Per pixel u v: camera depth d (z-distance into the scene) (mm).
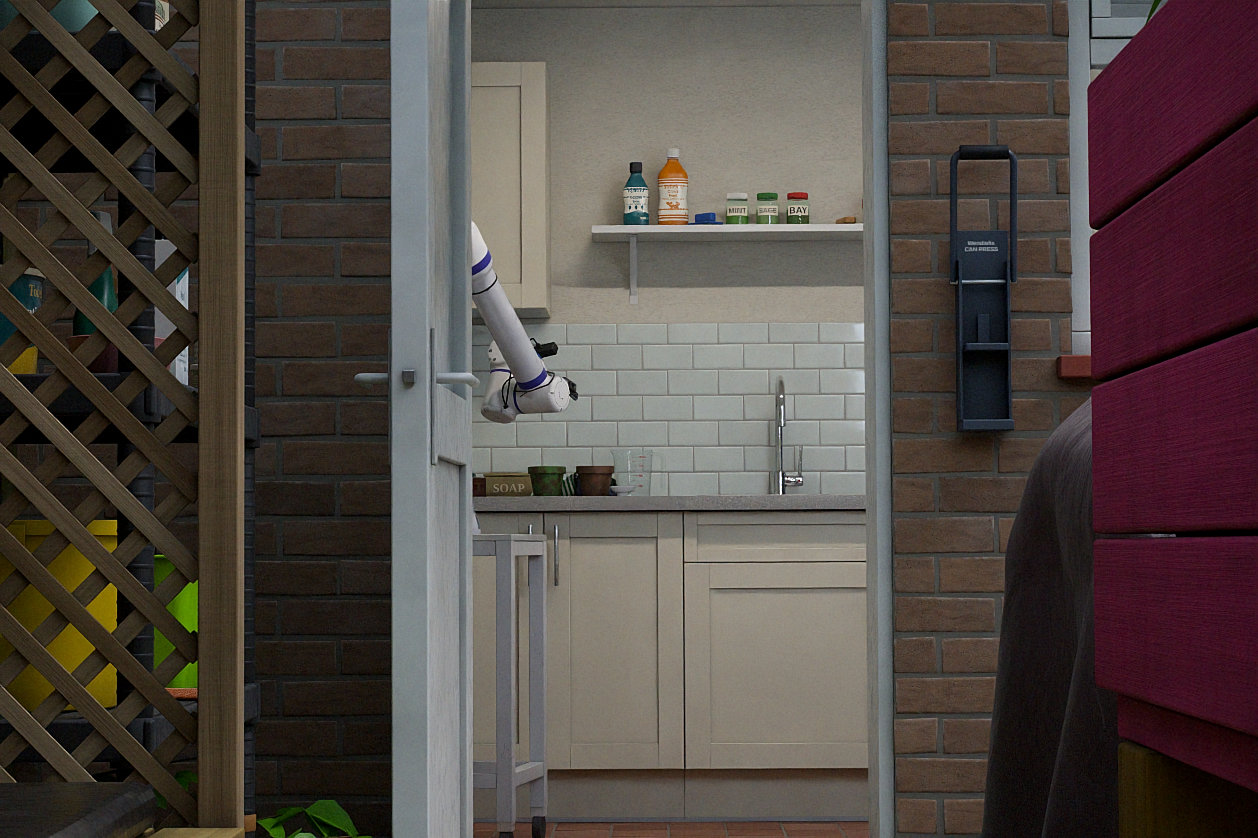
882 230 5137
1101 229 1238
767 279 8174
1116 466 1199
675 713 7539
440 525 4636
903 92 5131
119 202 3364
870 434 5241
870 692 5279
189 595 3893
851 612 7553
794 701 7543
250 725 4171
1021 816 2151
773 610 7556
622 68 8210
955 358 5107
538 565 7119
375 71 5147
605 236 8039
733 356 8156
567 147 8201
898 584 5087
